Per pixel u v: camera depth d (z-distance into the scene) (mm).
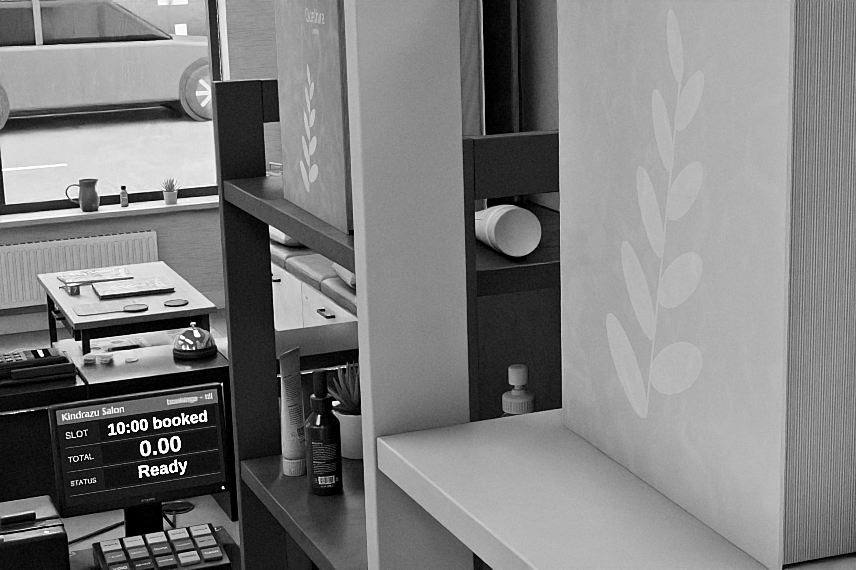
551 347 1503
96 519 2989
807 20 648
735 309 708
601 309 848
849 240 677
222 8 7580
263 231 1738
